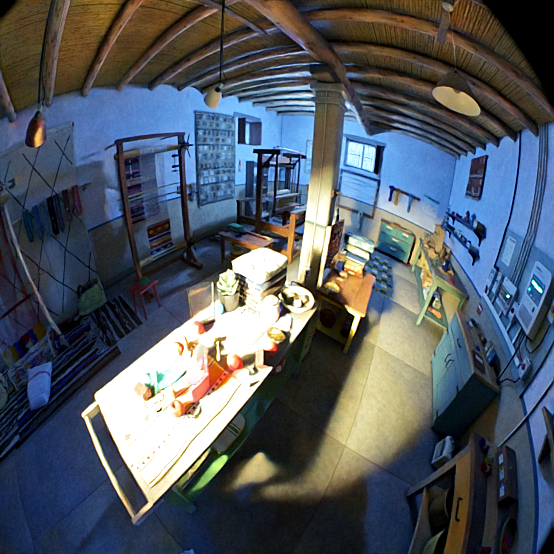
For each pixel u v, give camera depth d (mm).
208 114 3123
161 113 2450
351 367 1969
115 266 2972
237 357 1010
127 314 2480
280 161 3462
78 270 2386
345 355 2091
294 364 1748
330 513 1024
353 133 3869
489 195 1131
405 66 869
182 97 2562
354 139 3964
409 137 2951
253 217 3930
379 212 4402
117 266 3005
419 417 1452
